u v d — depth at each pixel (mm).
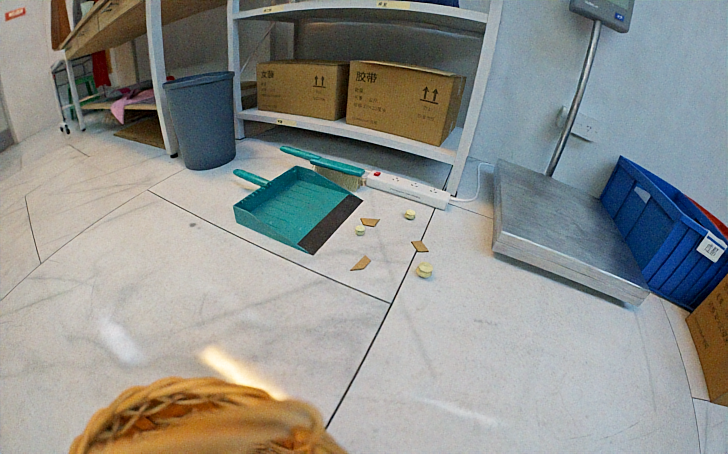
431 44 854
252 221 543
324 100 819
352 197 690
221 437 57
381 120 775
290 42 1017
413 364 360
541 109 812
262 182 628
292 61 806
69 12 1269
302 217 606
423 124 724
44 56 1292
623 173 688
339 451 159
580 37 579
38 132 1647
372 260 524
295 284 459
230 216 593
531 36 671
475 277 509
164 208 596
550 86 745
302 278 471
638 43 459
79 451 96
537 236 507
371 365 355
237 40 754
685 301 431
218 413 67
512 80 804
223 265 473
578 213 626
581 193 755
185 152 722
